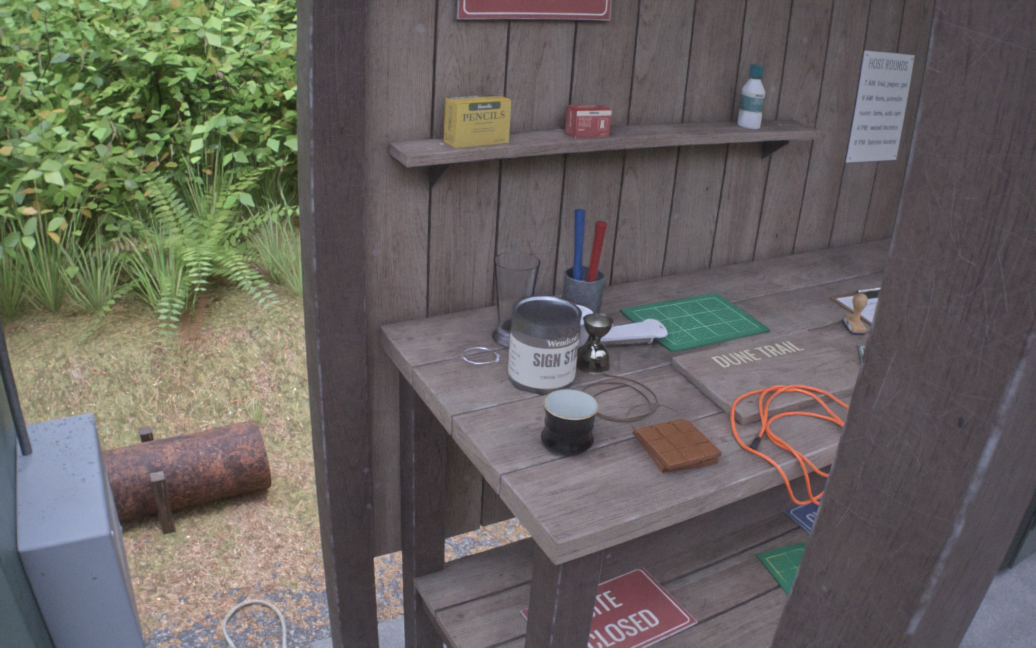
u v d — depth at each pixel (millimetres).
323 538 1704
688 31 1574
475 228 1543
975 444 355
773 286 1792
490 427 1254
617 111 1579
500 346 1478
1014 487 387
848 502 435
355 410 1534
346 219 1365
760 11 1635
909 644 408
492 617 1628
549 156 1551
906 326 384
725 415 1319
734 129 1653
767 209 1886
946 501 374
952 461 368
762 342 1513
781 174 1861
